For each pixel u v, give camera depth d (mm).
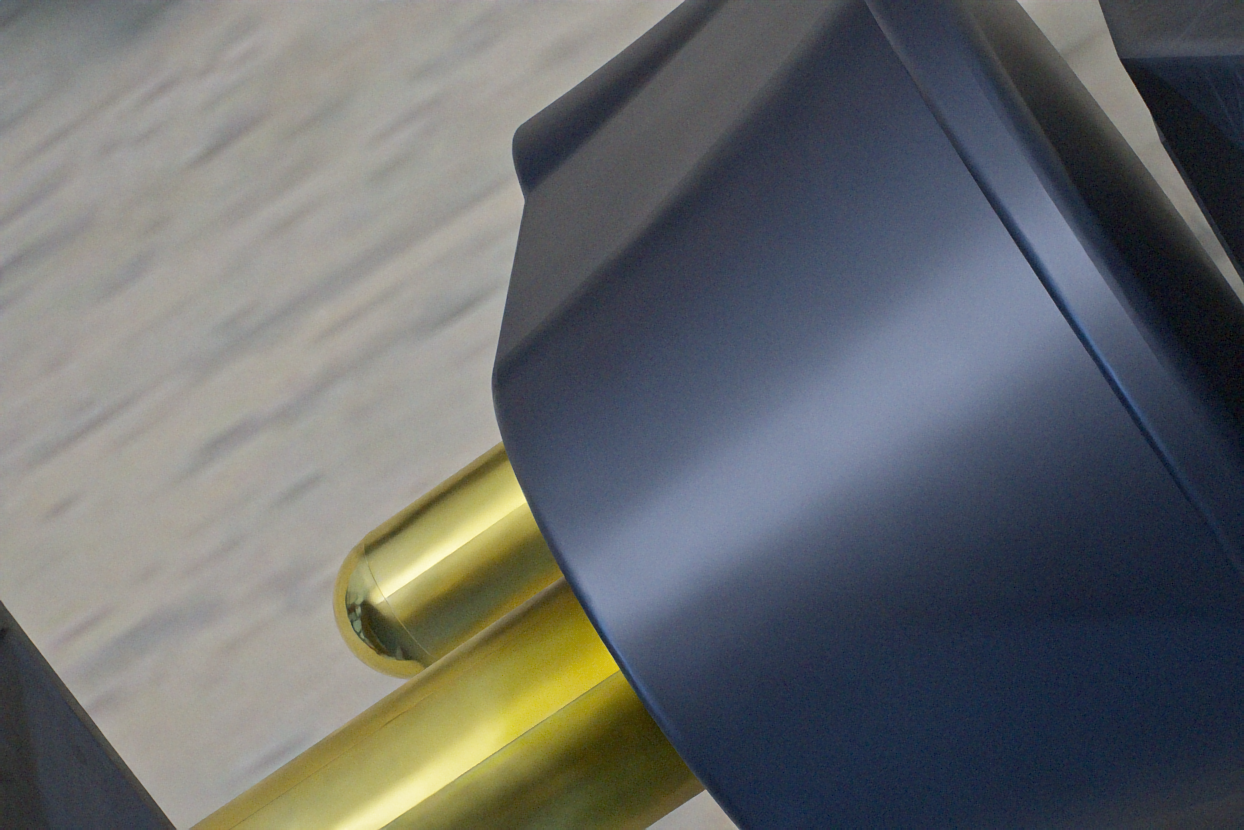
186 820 164
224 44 167
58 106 170
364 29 165
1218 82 97
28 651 133
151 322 167
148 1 169
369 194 164
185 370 166
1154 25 102
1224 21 98
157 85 168
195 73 168
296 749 163
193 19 168
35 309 169
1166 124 101
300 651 164
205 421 166
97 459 167
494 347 162
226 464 165
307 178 165
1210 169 101
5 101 170
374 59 165
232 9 167
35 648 133
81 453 168
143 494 166
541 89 162
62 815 127
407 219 164
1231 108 98
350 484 163
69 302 168
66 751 130
